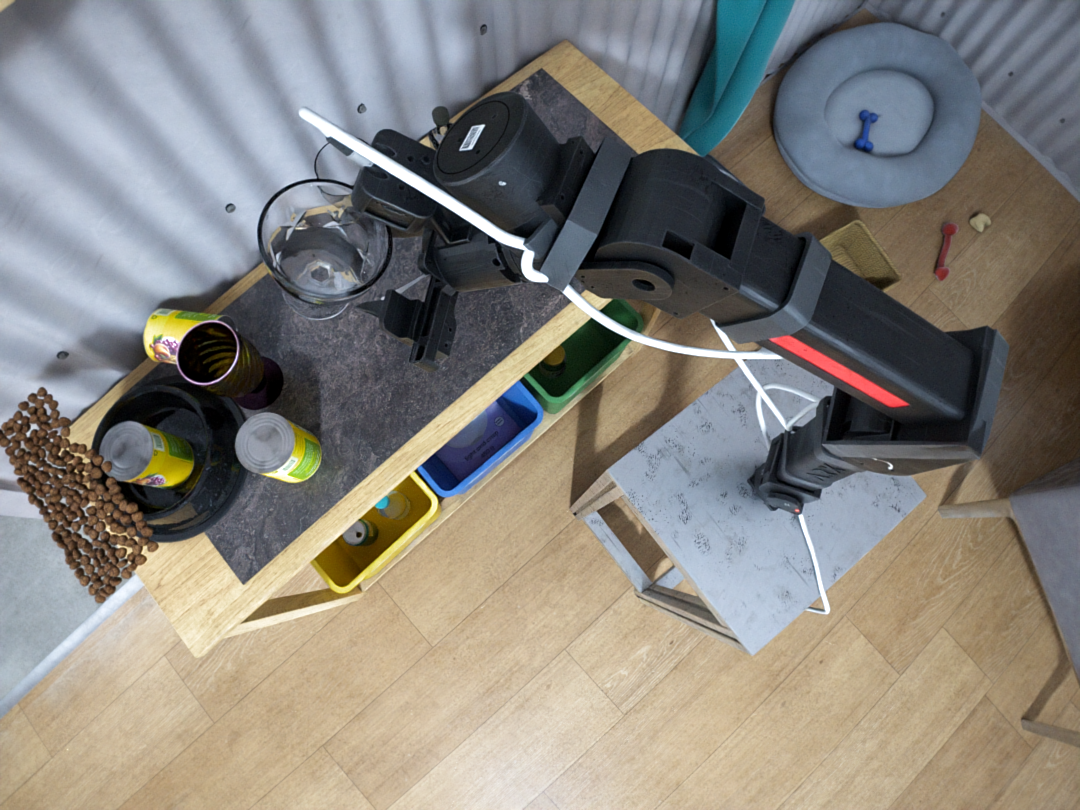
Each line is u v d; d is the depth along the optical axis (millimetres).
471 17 807
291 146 763
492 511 1606
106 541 612
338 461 822
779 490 682
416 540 1538
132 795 1431
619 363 1643
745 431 816
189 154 674
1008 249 1796
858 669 1528
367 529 1429
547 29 942
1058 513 1184
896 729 1495
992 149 1876
